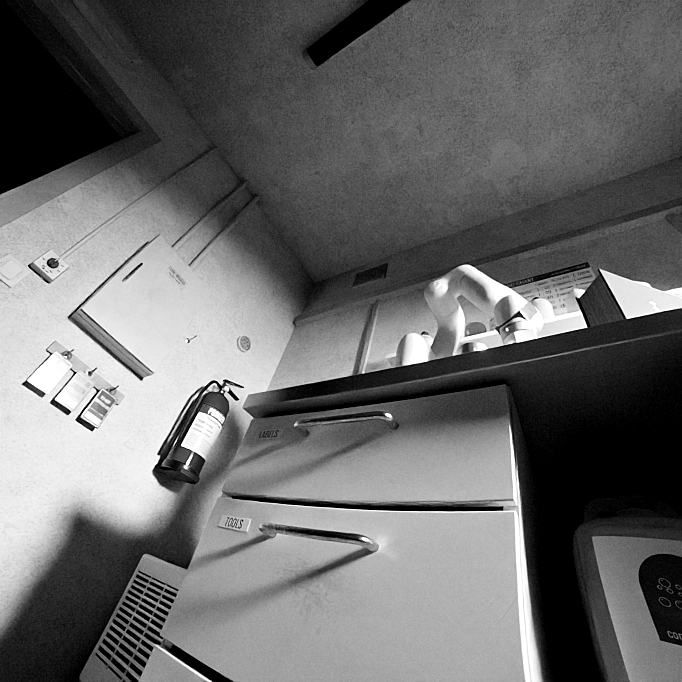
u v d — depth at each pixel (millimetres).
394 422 458
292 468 515
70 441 1004
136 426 1213
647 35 1118
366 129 1649
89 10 1288
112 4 1439
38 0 1163
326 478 468
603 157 1430
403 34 1300
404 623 288
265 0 1313
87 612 920
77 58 1262
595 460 515
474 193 1751
